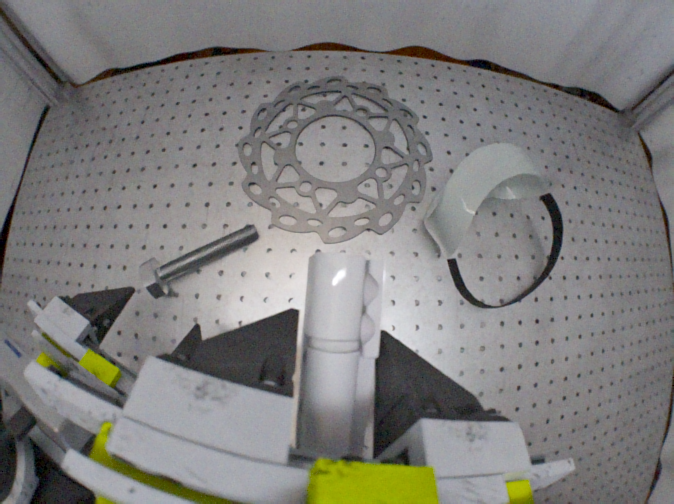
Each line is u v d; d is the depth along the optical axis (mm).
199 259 308
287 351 106
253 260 330
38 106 367
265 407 75
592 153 381
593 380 303
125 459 50
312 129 368
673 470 218
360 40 388
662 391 295
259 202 340
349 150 362
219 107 374
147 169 353
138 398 64
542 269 336
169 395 68
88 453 125
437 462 73
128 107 377
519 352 313
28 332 296
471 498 64
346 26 370
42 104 377
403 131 368
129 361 300
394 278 334
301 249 334
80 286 321
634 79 330
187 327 312
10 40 212
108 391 73
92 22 283
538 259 338
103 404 65
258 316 317
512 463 76
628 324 320
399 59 401
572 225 351
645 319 322
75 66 351
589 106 407
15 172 335
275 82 385
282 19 342
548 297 328
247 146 361
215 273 326
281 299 322
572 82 400
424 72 396
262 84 384
